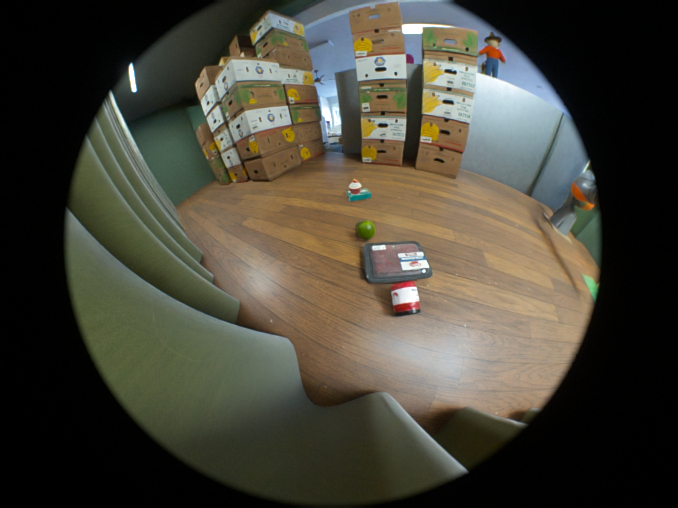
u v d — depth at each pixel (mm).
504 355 122
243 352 112
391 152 994
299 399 147
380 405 113
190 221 969
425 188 732
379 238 487
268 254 504
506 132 485
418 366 200
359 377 211
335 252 469
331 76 3078
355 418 96
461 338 210
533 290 177
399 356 228
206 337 77
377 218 570
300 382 190
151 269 111
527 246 296
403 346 242
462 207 563
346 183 870
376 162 1125
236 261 499
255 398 81
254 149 944
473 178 863
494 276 283
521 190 691
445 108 513
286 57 600
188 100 1140
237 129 834
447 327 242
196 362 52
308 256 472
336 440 57
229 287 411
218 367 69
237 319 327
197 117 1512
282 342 221
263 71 547
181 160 1746
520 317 158
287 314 335
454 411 92
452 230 461
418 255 359
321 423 98
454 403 107
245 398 70
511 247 328
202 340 71
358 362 235
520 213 458
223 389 58
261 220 690
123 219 63
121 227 60
